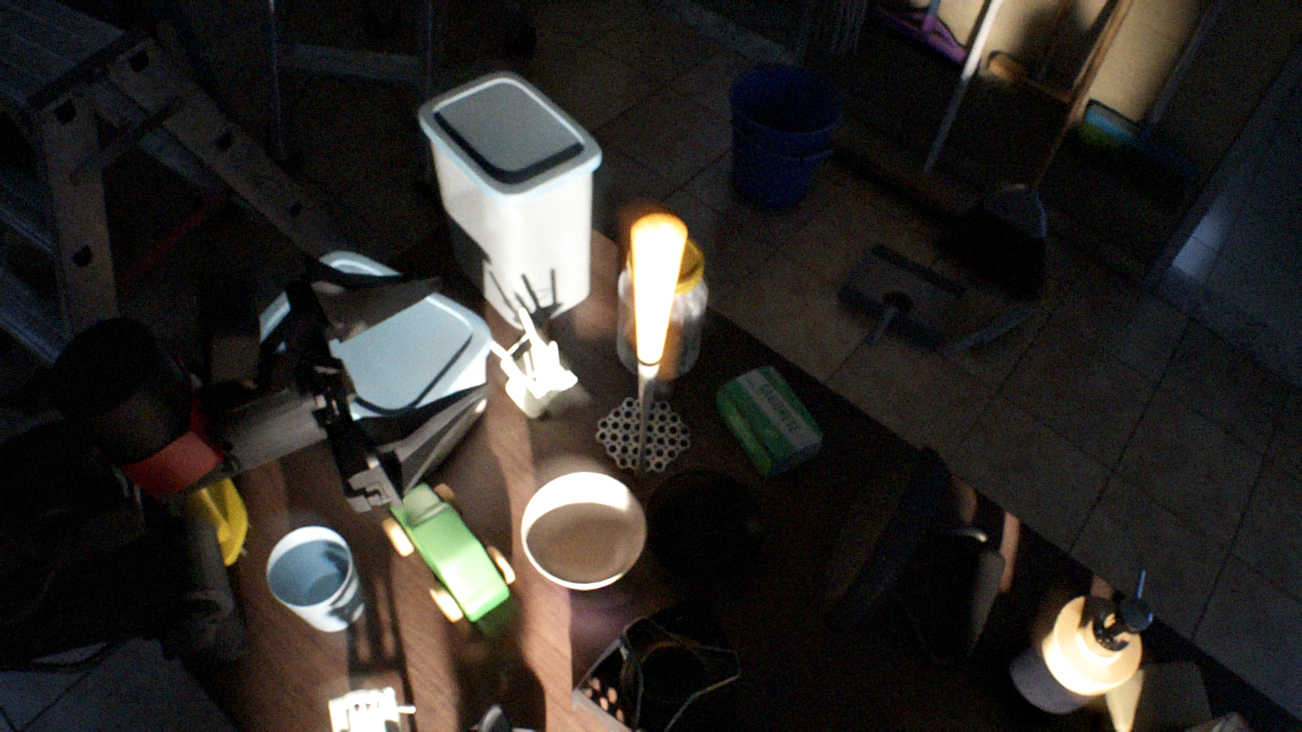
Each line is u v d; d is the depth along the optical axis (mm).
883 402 1789
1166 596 1571
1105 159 1846
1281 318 2031
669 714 612
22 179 1273
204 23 2436
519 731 605
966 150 2168
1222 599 1573
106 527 435
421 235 1965
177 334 1756
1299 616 1558
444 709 635
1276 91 1543
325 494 731
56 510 416
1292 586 1596
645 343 662
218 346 399
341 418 478
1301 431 1831
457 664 657
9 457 430
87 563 529
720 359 846
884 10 2016
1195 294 2048
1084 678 567
